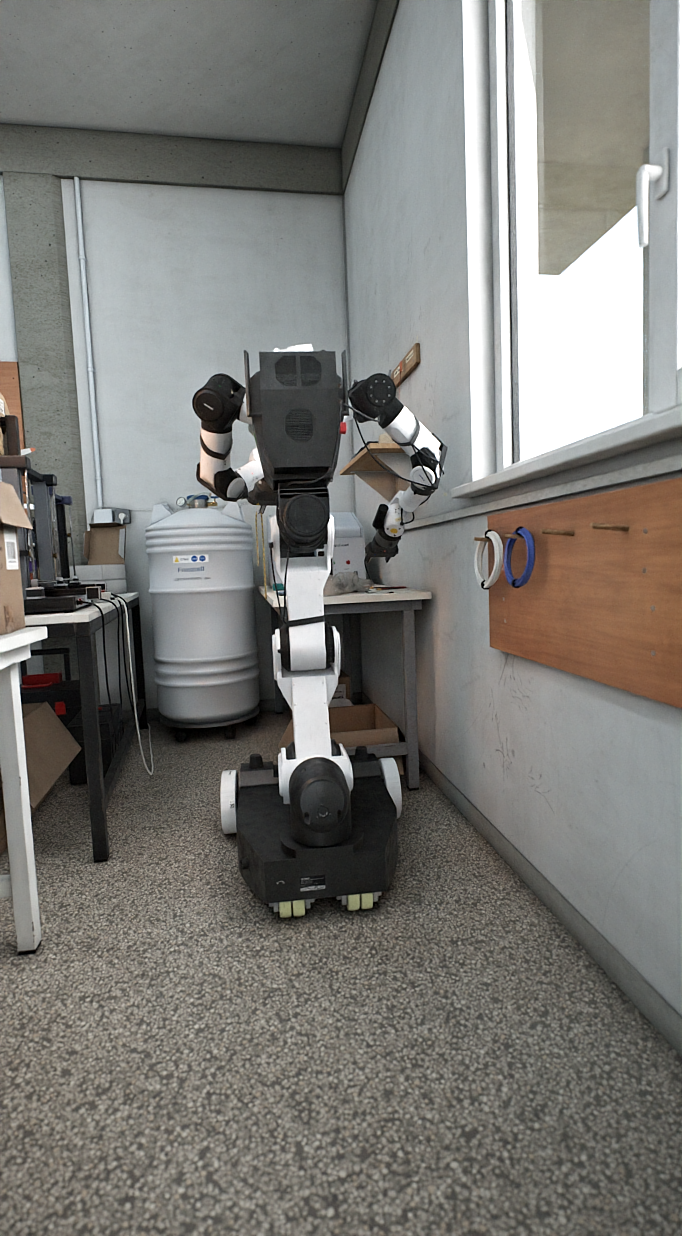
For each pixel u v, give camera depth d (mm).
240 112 3045
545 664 1339
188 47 2652
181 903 1543
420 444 1741
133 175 3168
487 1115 924
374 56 2550
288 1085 992
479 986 1202
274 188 3296
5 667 1305
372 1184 829
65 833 1985
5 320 3146
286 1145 889
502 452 1740
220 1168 859
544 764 1441
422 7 1982
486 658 1750
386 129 2473
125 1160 877
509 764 1634
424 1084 983
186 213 3254
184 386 3320
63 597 1808
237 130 3170
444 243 1901
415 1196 811
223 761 2652
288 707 3552
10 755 1320
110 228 3196
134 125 3104
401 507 1958
